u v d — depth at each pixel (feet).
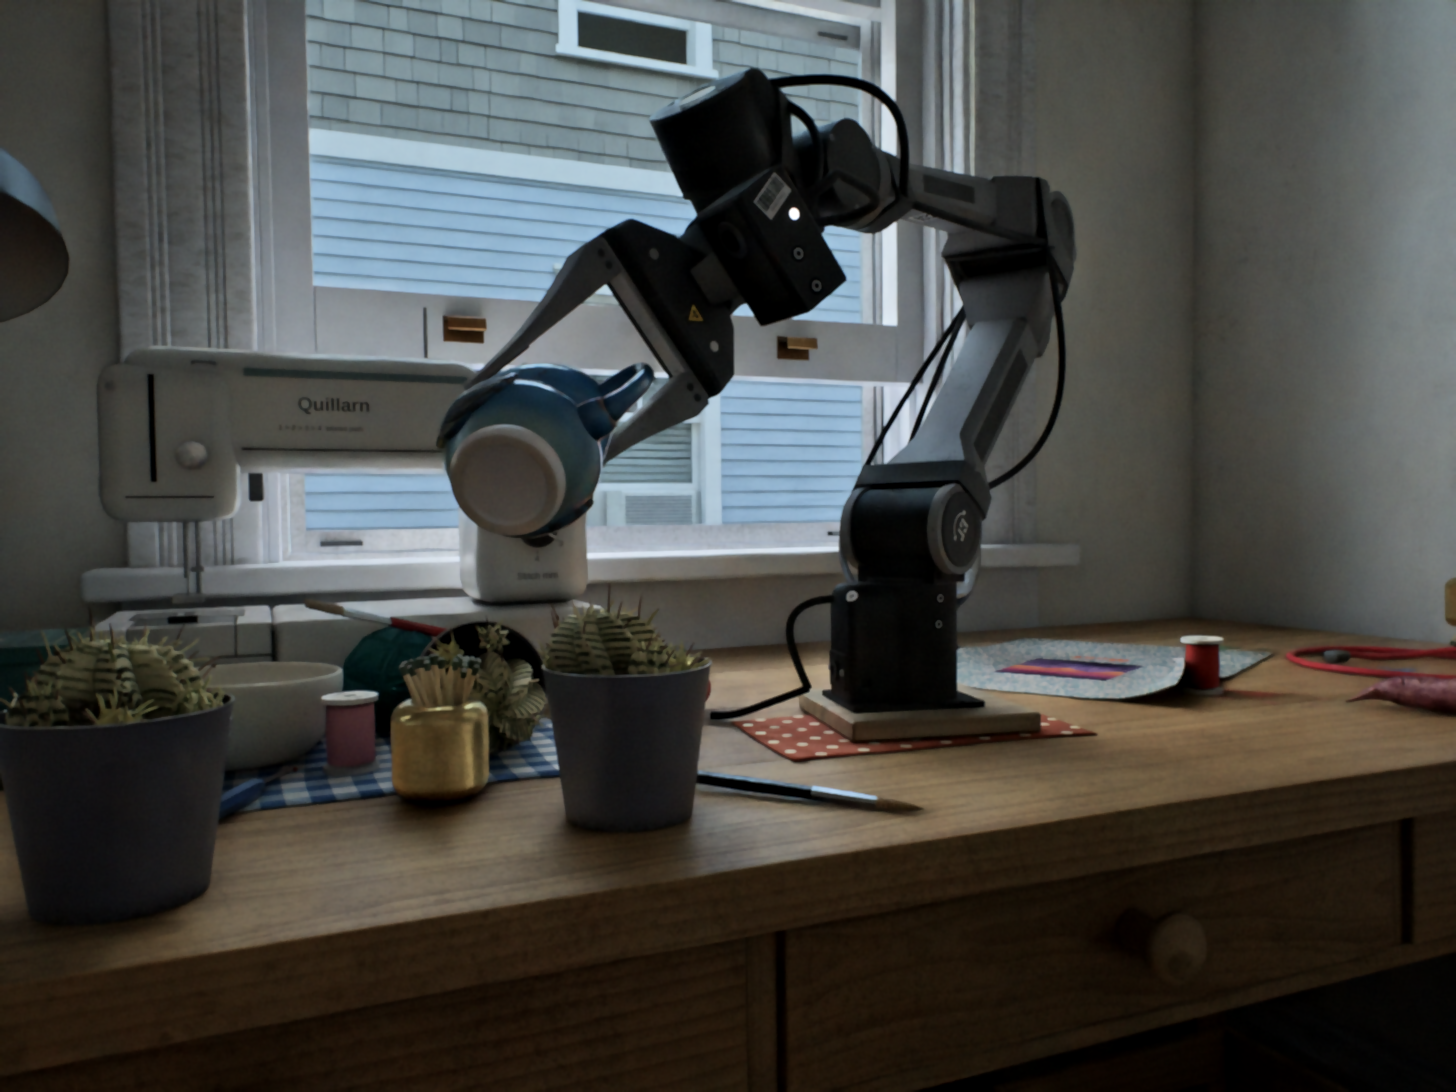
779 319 1.802
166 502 2.655
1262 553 4.677
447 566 3.455
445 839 1.654
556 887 1.434
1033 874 1.702
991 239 2.744
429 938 1.333
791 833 1.662
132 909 1.341
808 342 4.274
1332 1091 3.931
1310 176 4.428
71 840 1.305
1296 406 4.509
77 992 1.185
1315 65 4.399
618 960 1.567
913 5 4.531
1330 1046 4.391
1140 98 4.837
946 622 2.448
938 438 2.595
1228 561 4.841
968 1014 1.815
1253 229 4.683
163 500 2.651
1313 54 4.406
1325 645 3.849
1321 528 4.416
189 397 2.666
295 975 1.273
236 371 2.723
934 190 2.453
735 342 4.246
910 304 4.561
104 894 1.324
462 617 2.817
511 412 1.404
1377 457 4.191
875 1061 1.745
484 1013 1.491
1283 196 4.545
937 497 2.391
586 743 1.664
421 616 2.781
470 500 1.411
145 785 1.328
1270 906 2.092
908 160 2.207
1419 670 3.242
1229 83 4.782
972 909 1.814
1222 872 2.040
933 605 2.429
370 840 1.655
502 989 1.500
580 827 1.703
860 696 2.422
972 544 2.472
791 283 1.716
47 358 3.204
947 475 2.439
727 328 1.920
